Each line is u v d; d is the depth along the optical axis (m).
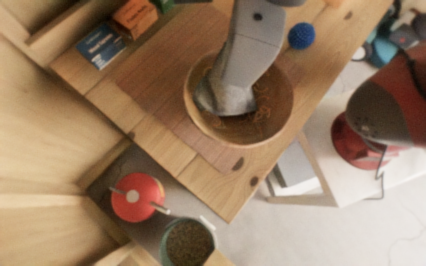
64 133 0.905
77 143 1.021
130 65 0.560
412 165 0.686
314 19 0.627
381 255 1.246
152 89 0.538
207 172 0.486
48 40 0.512
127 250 1.041
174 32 0.591
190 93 0.480
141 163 1.360
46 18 0.563
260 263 1.215
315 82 0.563
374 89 0.361
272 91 0.507
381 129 0.347
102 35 0.532
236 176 0.485
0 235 0.643
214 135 0.453
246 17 0.211
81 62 0.558
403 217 1.313
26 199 0.819
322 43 0.601
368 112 0.361
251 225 1.273
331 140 0.702
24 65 0.596
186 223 1.116
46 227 0.838
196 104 0.480
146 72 0.551
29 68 0.612
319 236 1.266
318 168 0.685
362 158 0.642
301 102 0.545
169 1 0.592
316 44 0.600
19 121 0.697
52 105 0.761
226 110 0.460
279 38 0.213
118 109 0.523
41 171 0.943
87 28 0.573
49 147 0.886
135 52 0.572
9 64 0.564
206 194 0.472
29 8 0.518
